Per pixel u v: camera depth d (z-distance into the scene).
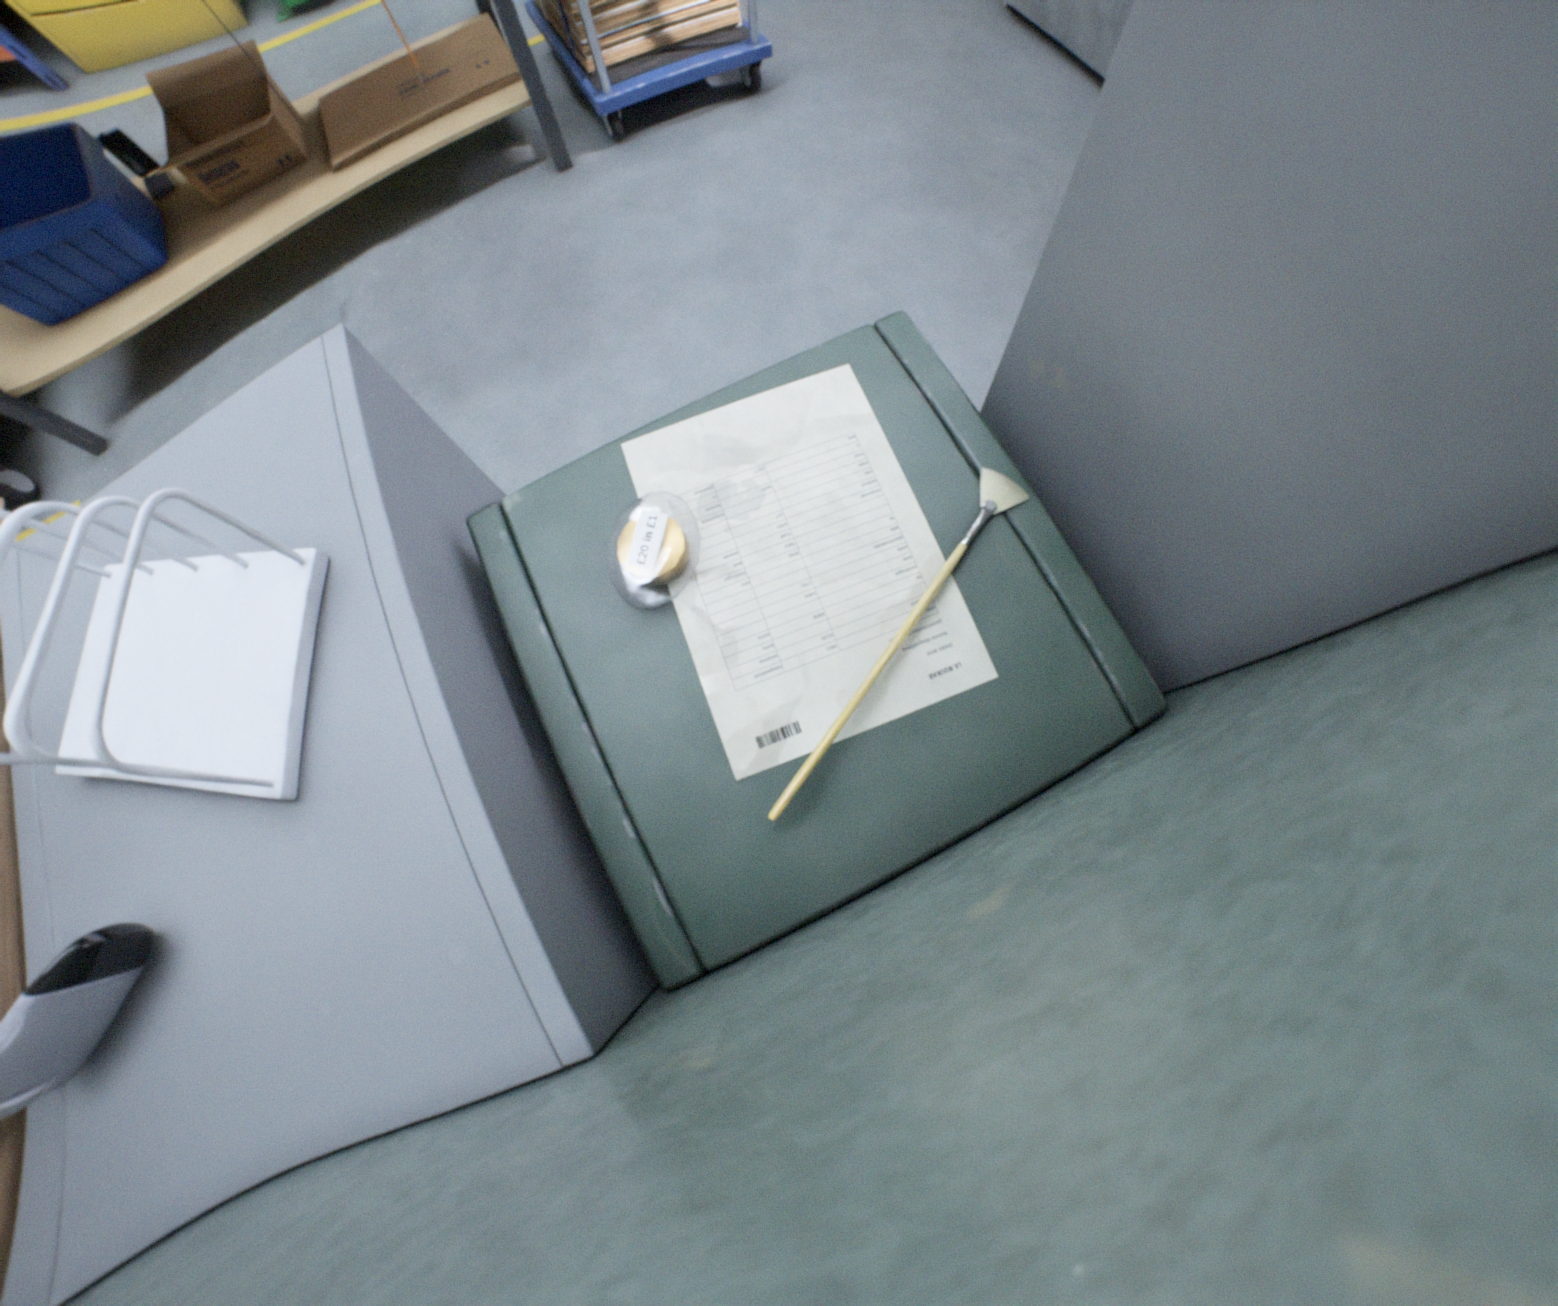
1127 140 0.314
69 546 0.265
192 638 0.392
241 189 1.241
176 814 0.378
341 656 0.402
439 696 0.393
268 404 0.461
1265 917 0.130
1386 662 0.237
